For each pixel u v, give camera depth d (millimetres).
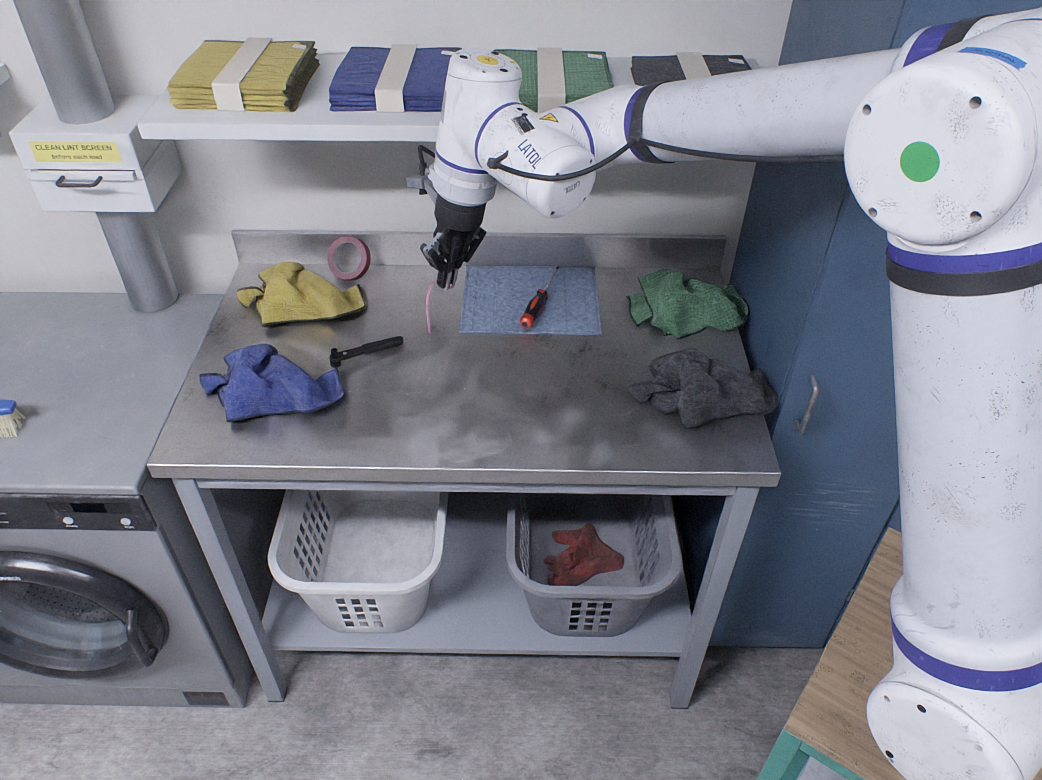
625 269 1807
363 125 1293
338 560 2071
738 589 1871
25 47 1513
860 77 786
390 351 1597
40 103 1538
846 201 1189
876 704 870
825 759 1052
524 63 1399
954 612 763
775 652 2112
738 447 1412
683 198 1709
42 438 1490
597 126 1069
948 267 620
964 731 785
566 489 1443
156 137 1311
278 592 2006
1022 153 538
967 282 615
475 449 1406
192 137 1310
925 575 772
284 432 1434
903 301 669
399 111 1321
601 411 1476
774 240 1520
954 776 823
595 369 1561
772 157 849
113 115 1500
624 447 1411
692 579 2193
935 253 621
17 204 1742
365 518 2170
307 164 1668
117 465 1442
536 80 1346
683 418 1425
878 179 617
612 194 1705
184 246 1809
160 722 1968
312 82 1415
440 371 1554
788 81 853
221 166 1674
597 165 1006
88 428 1509
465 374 1548
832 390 1440
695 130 959
